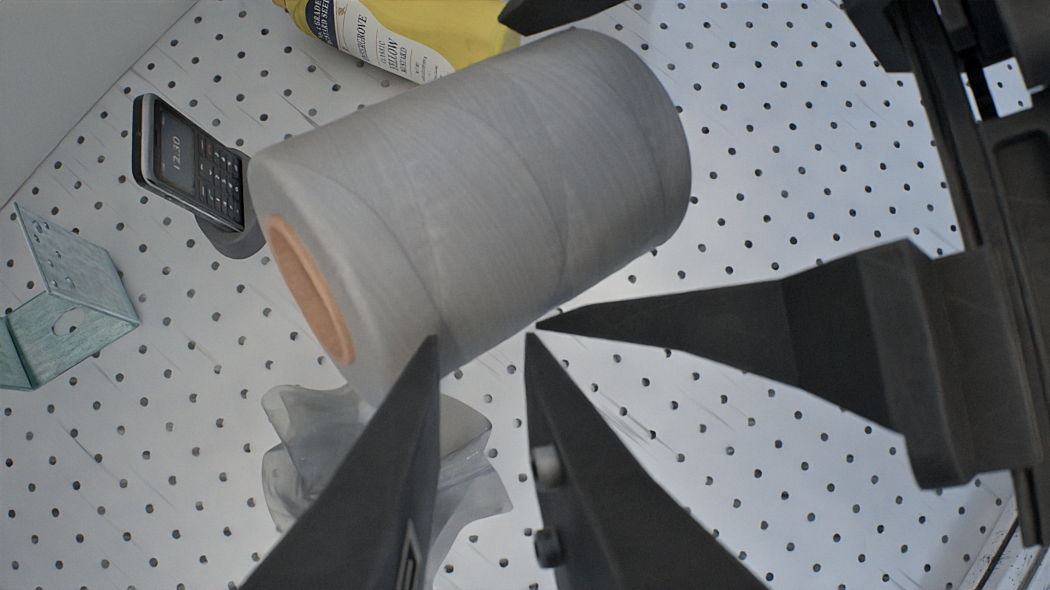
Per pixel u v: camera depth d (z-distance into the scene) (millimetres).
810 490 466
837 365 85
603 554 75
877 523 465
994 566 448
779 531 459
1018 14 68
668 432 467
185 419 445
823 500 466
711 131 510
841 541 461
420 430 93
